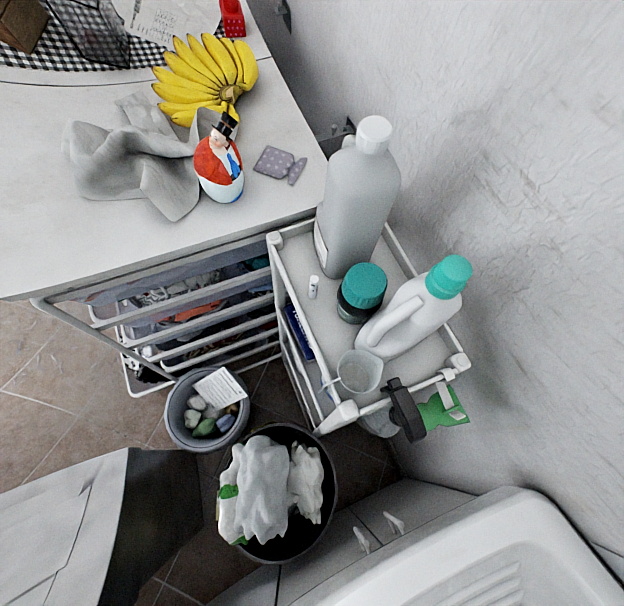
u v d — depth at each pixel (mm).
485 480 805
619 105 360
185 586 1282
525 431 612
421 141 602
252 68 728
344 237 522
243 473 846
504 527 595
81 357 1572
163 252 613
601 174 378
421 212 670
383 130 397
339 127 884
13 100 720
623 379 433
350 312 561
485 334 616
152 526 920
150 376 1350
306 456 917
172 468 1133
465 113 497
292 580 855
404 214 730
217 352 1249
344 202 451
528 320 514
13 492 830
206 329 1201
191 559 1306
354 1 673
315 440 964
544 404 548
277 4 1021
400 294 464
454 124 521
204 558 1307
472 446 802
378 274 528
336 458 1447
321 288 647
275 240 649
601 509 552
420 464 1183
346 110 820
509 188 468
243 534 845
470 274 388
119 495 795
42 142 691
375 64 659
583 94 377
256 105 764
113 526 761
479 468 810
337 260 584
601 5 366
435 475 1087
